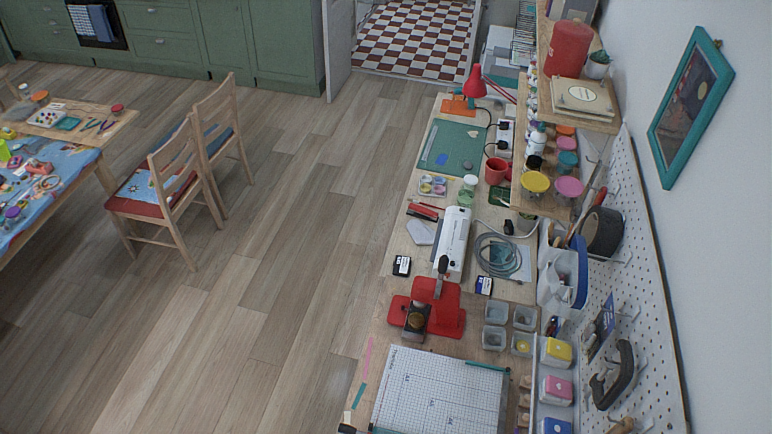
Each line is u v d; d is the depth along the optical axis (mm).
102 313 2343
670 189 779
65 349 2172
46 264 2539
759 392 441
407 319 1519
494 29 2983
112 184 2375
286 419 2032
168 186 2190
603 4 1500
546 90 1189
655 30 970
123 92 3913
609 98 1130
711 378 539
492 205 2027
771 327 447
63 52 4109
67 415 1935
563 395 935
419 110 3874
